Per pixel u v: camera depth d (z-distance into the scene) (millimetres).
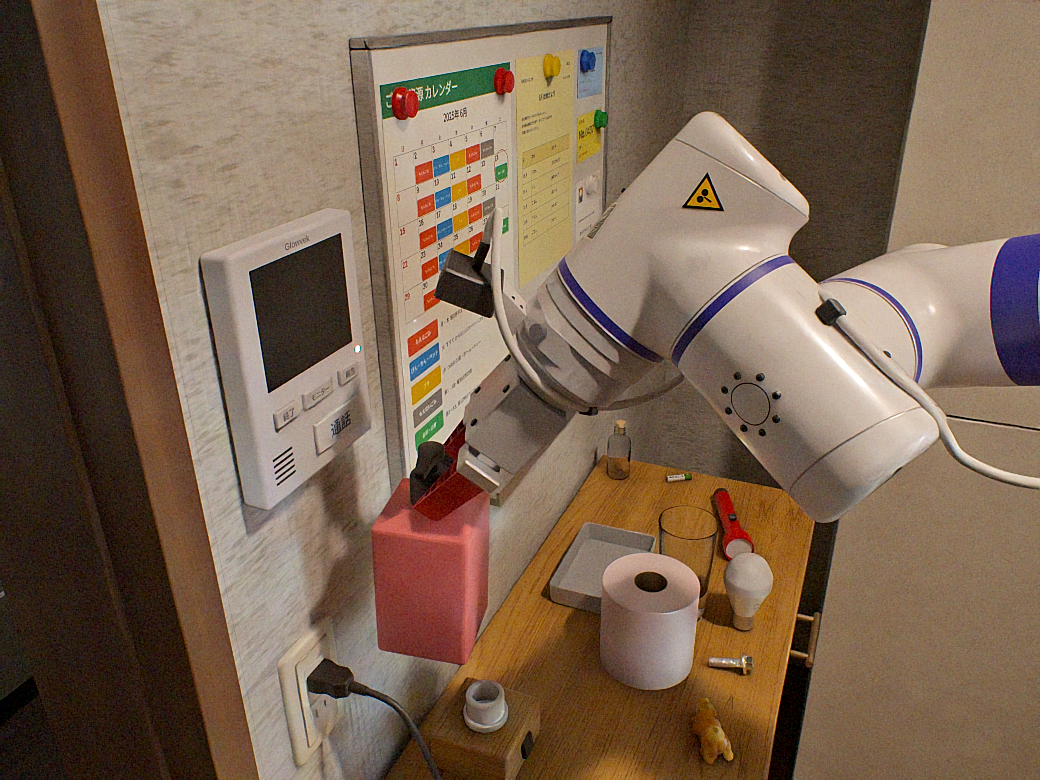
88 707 576
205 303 545
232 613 621
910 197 1162
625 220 532
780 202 501
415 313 778
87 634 537
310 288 604
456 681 998
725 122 511
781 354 482
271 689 682
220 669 540
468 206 843
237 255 532
